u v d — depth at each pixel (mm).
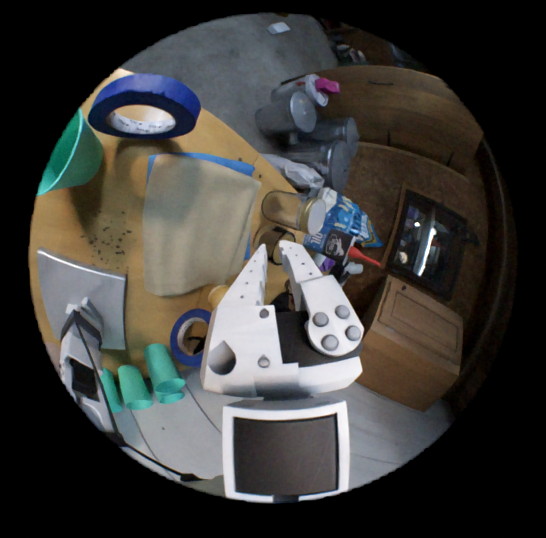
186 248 187
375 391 402
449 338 279
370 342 510
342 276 961
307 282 63
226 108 671
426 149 596
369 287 1039
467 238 424
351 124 847
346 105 762
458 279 502
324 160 907
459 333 251
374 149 1073
